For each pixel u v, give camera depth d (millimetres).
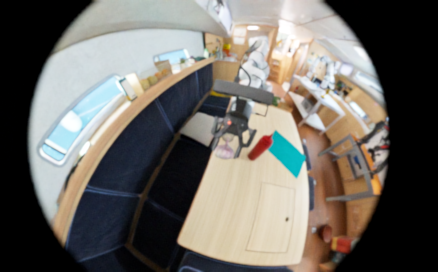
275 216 271
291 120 602
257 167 411
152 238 392
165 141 737
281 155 436
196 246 228
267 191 341
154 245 362
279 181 359
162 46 635
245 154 455
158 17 297
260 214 288
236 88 154
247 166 418
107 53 263
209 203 332
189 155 781
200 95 1154
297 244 169
